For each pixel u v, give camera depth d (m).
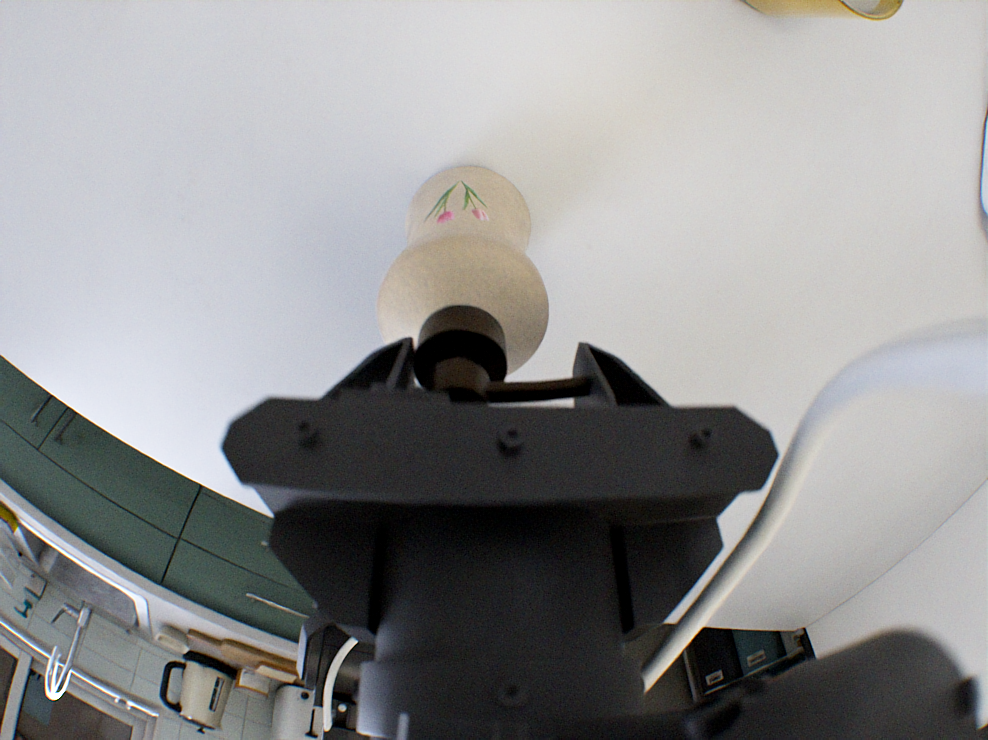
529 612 0.075
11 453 0.608
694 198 0.270
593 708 0.062
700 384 0.361
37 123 0.184
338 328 0.317
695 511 0.103
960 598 0.533
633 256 0.294
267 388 0.346
